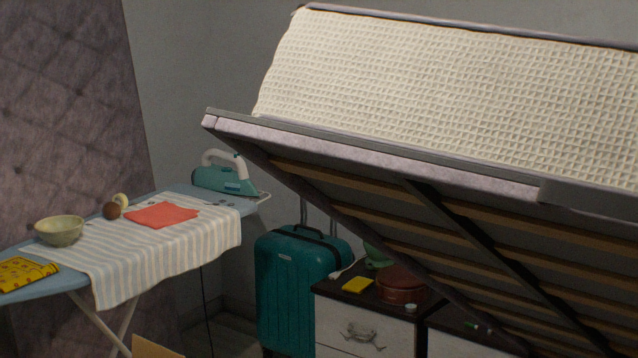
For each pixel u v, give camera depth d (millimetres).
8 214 3677
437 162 1658
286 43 1965
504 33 1732
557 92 1638
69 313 3897
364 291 3881
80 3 3863
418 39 1815
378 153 1722
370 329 3830
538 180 1559
